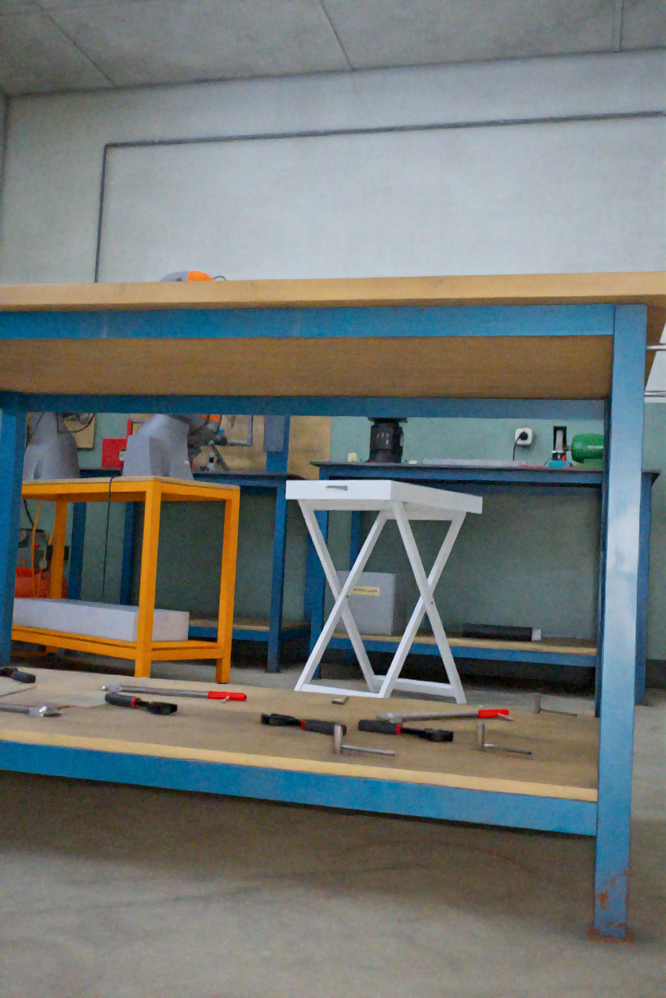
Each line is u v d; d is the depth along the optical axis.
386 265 4.651
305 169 4.781
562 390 1.913
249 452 4.744
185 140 4.913
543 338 1.503
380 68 4.720
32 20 4.452
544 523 4.393
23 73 4.952
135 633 3.412
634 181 4.404
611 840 1.249
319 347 1.645
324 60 4.672
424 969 1.124
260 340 1.616
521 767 1.379
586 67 4.490
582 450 4.064
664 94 4.399
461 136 4.607
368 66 4.707
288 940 1.190
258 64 4.742
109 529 4.896
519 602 4.395
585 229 4.441
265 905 1.307
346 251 4.703
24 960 1.092
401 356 1.682
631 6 4.105
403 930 1.242
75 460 4.025
